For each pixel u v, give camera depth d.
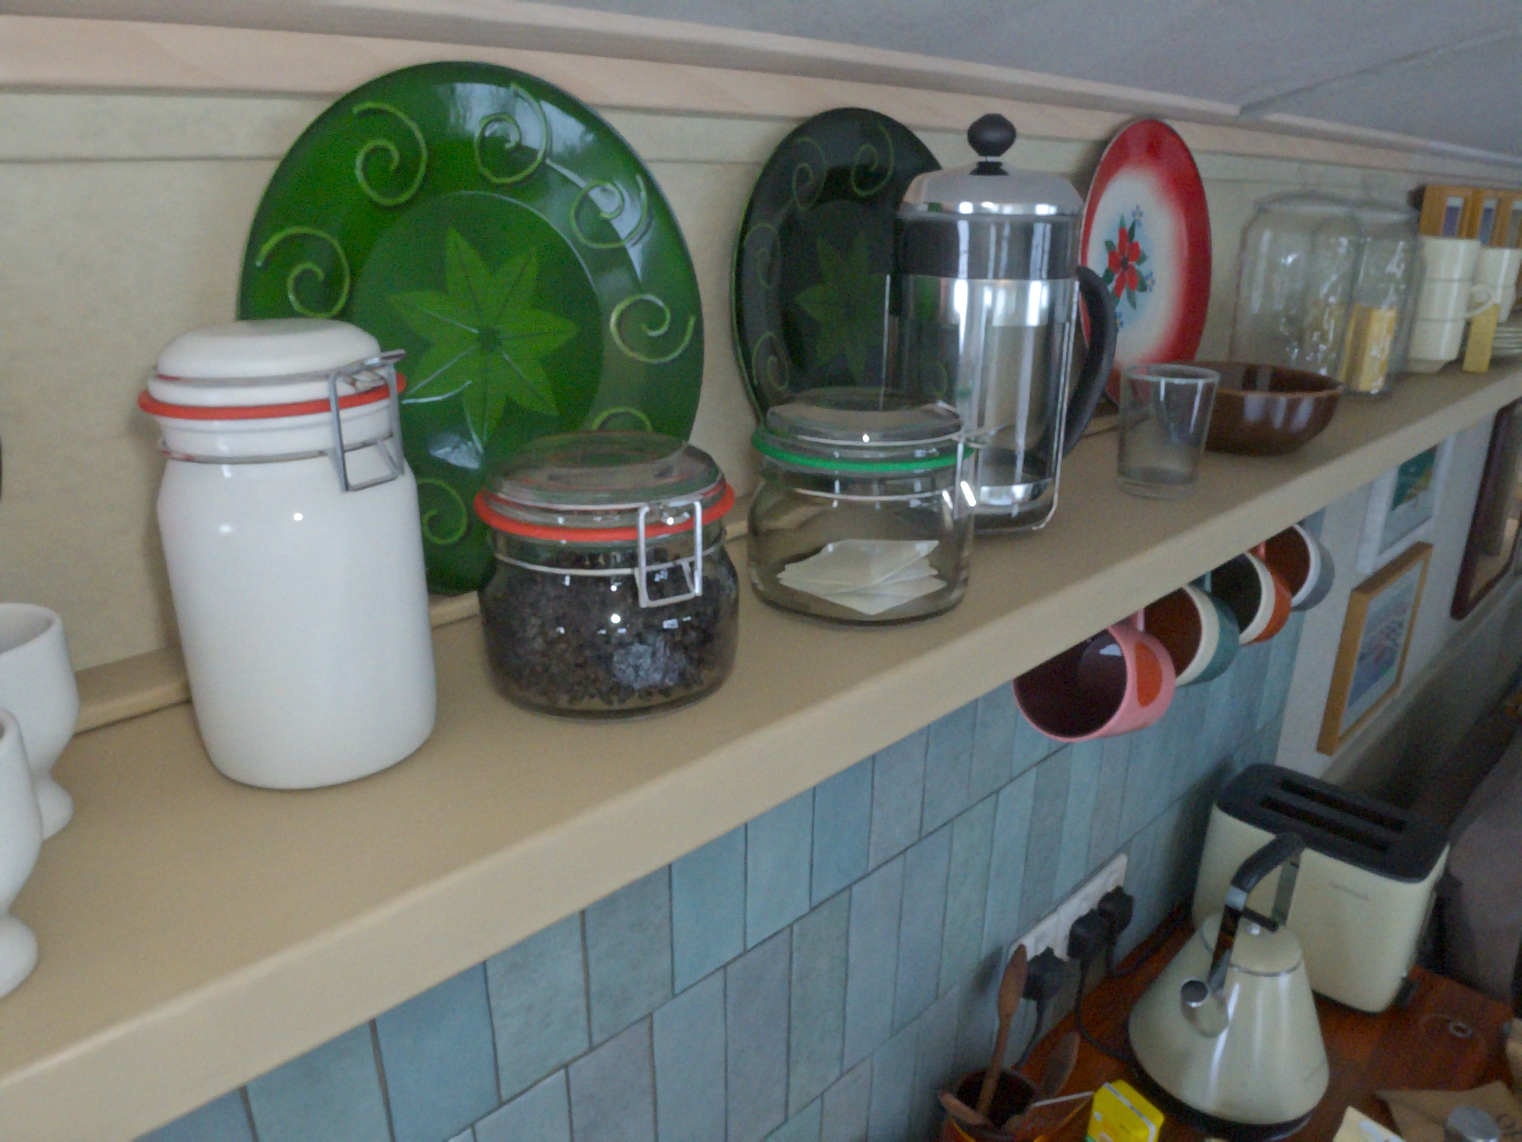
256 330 0.307
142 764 0.346
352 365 0.289
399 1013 0.561
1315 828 1.248
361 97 0.412
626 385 0.531
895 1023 0.953
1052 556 0.548
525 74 0.459
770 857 0.756
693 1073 0.759
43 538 0.393
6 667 0.278
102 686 0.399
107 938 0.265
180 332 0.409
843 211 0.634
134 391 0.402
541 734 0.369
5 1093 0.221
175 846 0.303
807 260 0.618
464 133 0.449
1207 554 0.617
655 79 0.511
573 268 0.508
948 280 0.517
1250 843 1.274
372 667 0.327
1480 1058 1.176
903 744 0.842
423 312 0.459
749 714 0.384
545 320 0.501
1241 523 0.643
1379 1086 1.143
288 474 0.301
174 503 0.304
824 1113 0.907
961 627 0.460
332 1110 0.546
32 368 0.376
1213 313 1.055
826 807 0.788
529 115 0.466
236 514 0.298
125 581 0.418
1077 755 1.080
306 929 0.270
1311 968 1.253
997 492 0.547
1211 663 0.767
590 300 0.517
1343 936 1.215
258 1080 0.510
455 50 0.438
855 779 0.806
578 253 0.508
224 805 0.324
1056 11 0.565
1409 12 0.676
